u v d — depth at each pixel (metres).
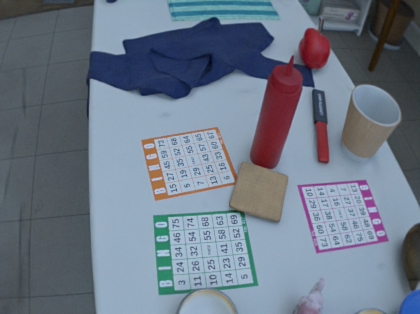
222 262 0.564
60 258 1.307
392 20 1.902
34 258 1.291
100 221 0.584
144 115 0.727
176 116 0.733
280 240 0.594
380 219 0.633
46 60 1.961
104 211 0.595
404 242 0.576
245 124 0.737
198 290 0.492
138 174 0.645
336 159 0.707
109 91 0.759
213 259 0.565
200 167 0.665
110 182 0.629
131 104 0.742
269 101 0.574
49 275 1.261
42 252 1.311
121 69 0.794
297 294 0.541
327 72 0.869
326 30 2.400
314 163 0.696
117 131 0.697
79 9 2.299
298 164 0.690
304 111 0.777
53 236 1.356
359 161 0.706
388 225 0.627
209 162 0.674
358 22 2.383
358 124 0.644
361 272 0.569
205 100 0.767
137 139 0.690
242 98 0.781
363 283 0.557
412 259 0.540
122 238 0.571
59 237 1.357
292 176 0.673
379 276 0.566
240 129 0.728
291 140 0.724
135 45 0.854
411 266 0.537
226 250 0.576
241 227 0.602
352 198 0.655
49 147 1.604
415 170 1.730
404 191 0.676
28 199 1.437
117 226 0.582
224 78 0.813
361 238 0.607
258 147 0.646
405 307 0.493
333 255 0.585
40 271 1.265
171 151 0.680
